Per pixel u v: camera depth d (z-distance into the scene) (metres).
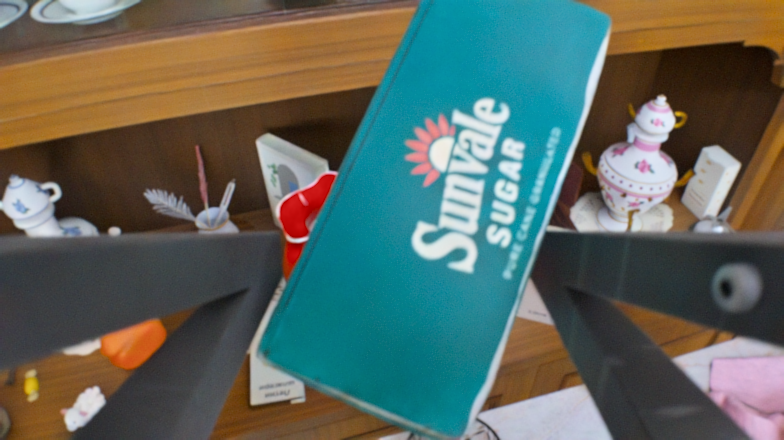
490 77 0.099
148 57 0.437
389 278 0.089
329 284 0.088
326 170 0.778
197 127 0.814
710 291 0.054
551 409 0.502
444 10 0.104
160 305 0.062
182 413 0.069
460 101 0.098
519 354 0.723
